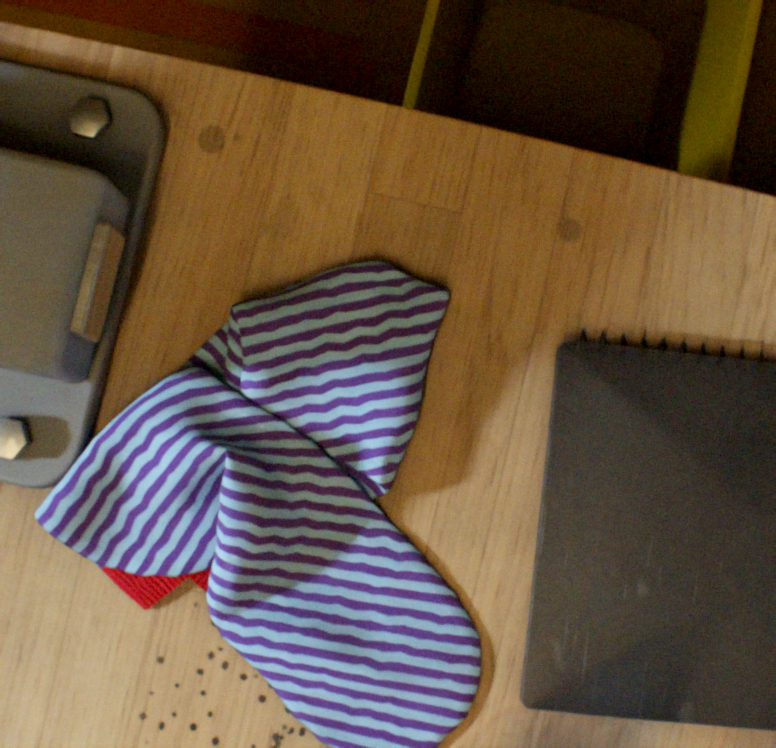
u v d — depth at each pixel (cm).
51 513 60.2
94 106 60.9
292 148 63.0
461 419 62.2
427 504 61.9
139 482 60.7
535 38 150.3
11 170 55.5
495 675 61.4
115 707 61.3
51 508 60.2
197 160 62.9
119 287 61.2
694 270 62.6
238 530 59.4
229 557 59.8
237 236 62.7
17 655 61.5
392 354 60.4
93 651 61.5
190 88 63.1
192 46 150.9
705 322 62.5
